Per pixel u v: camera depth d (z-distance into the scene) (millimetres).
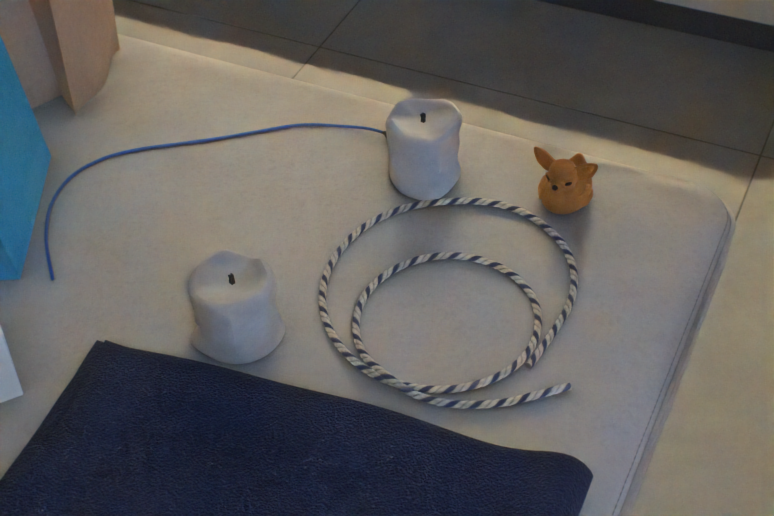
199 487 913
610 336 1038
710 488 1674
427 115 1149
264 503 901
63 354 1036
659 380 1017
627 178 1187
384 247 1118
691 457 1712
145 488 914
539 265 1096
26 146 1160
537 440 961
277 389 974
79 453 936
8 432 979
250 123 1257
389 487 908
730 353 1846
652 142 2208
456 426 970
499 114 2279
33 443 958
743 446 1723
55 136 1249
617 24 2478
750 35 2387
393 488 907
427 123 1140
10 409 995
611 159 2177
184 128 1253
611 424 976
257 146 1228
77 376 998
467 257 1098
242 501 903
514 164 1202
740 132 2221
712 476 1688
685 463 1705
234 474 920
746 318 1896
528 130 2242
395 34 2476
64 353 1037
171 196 1178
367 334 1043
